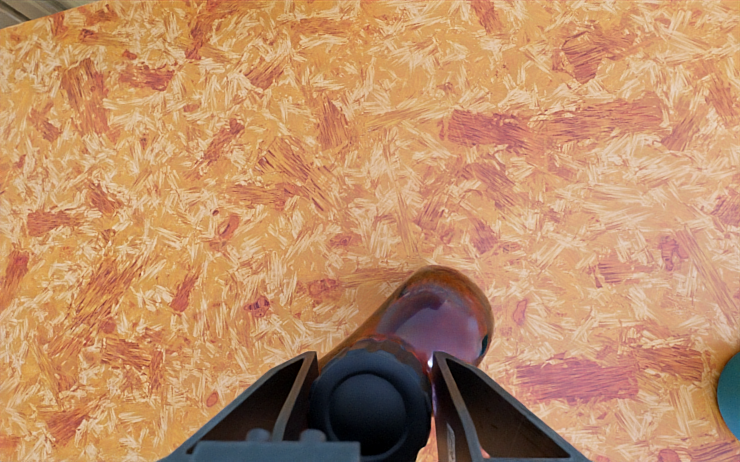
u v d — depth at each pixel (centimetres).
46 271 36.5
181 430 32.3
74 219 36.6
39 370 35.4
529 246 28.9
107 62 38.0
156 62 36.9
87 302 35.3
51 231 36.9
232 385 31.9
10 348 36.3
